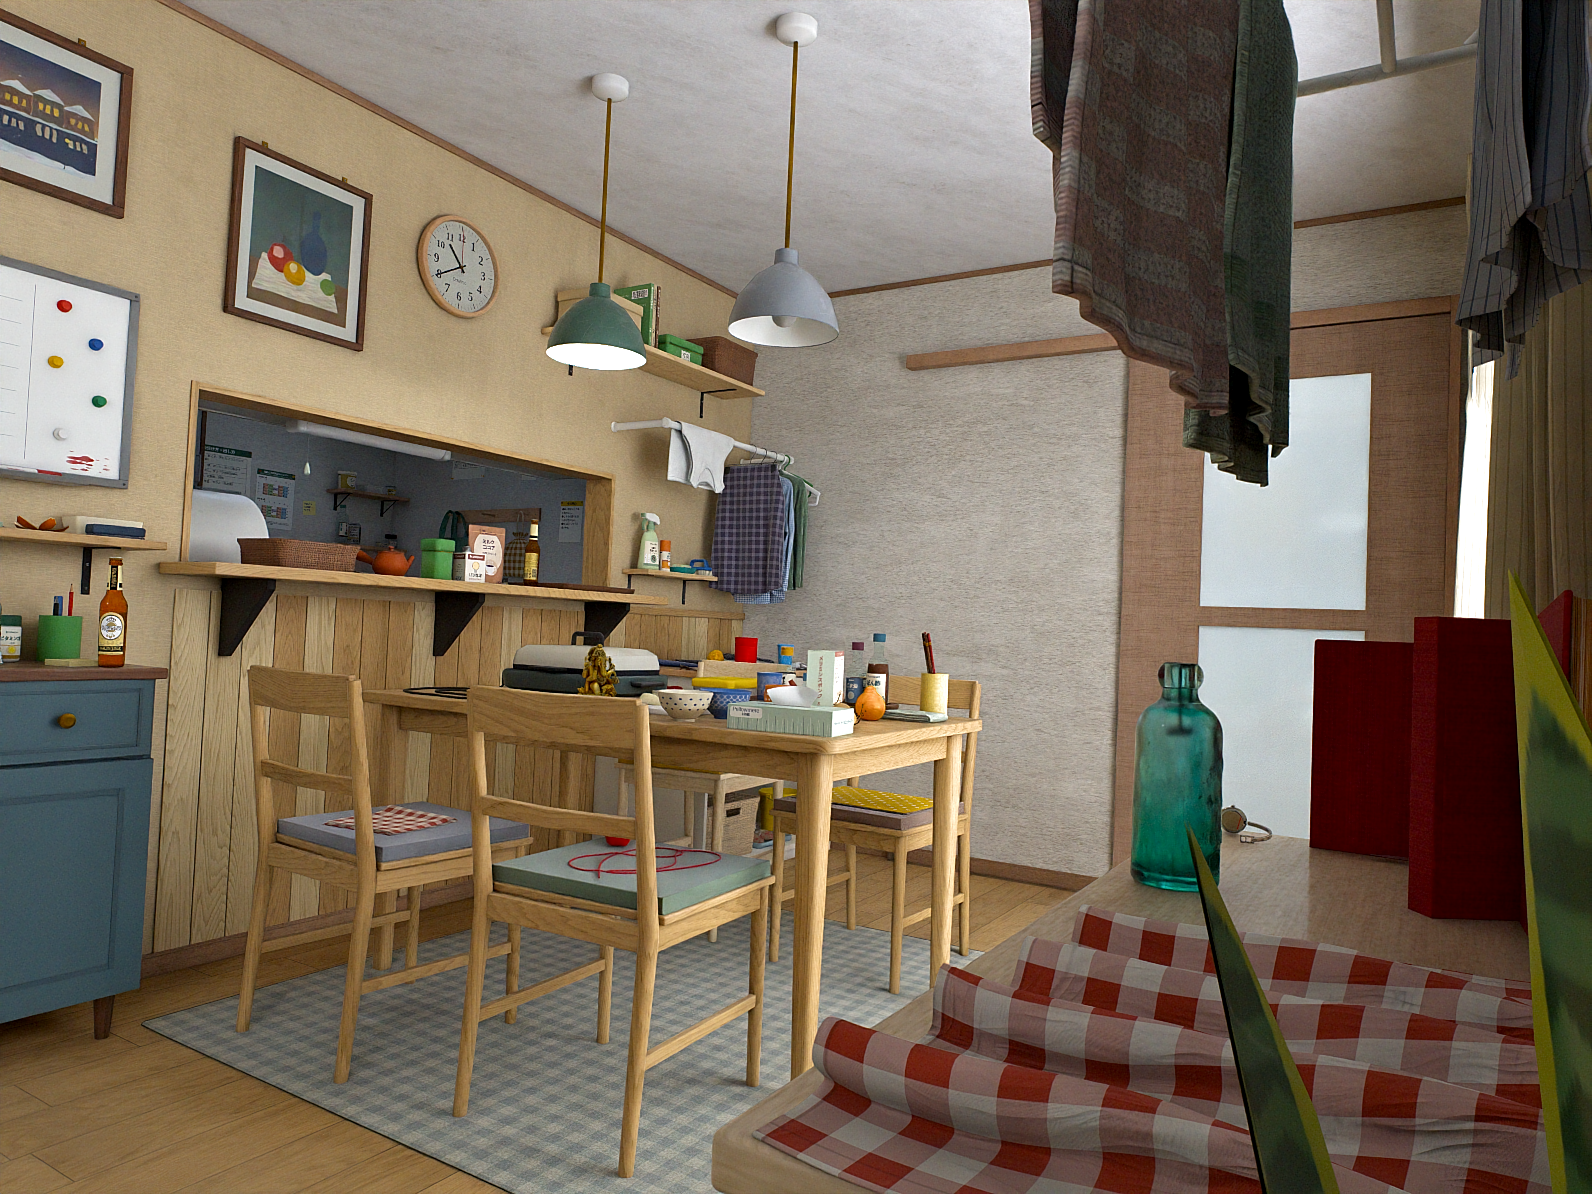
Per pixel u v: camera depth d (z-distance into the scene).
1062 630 3.968
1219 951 0.157
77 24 2.391
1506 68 0.541
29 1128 1.808
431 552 3.099
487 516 5.621
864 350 4.479
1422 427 3.344
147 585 2.546
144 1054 2.124
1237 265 0.699
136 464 2.519
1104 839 3.846
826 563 4.524
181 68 2.590
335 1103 1.940
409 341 3.179
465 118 3.117
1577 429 0.944
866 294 4.487
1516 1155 0.343
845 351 4.528
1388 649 0.931
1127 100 0.447
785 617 4.620
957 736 2.584
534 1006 2.471
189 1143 1.781
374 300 3.072
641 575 4.116
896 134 3.101
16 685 2.002
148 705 2.209
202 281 2.644
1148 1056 0.407
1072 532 3.966
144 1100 1.928
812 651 2.322
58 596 2.313
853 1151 0.359
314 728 2.928
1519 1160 0.342
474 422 3.400
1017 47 2.617
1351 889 0.797
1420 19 2.429
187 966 2.639
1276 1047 0.158
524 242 3.570
